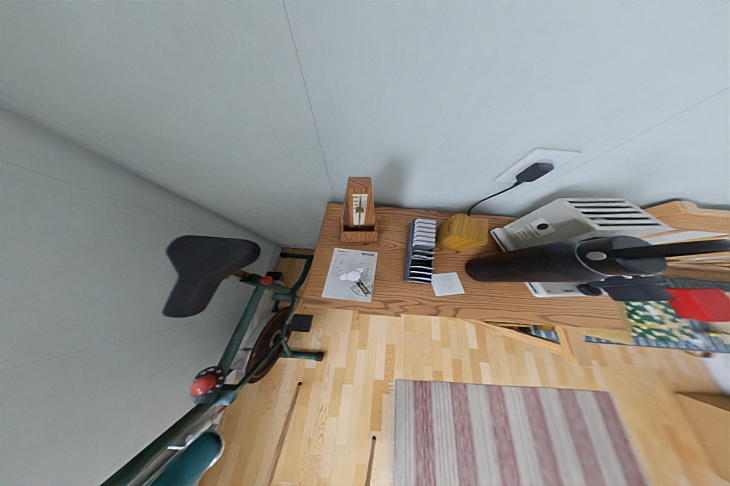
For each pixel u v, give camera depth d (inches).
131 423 18.97
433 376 37.11
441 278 15.13
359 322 41.05
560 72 6.67
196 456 11.52
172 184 17.98
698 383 38.44
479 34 5.85
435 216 17.95
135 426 19.38
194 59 7.17
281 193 18.06
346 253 15.80
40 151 11.62
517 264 10.44
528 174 11.23
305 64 7.04
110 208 15.17
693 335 22.14
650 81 6.72
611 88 7.04
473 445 32.63
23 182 11.20
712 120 7.93
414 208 19.09
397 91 7.76
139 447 20.08
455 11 5.41
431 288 14.74
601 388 37.36
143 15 6.03
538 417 34.75
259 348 24.89
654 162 10.49
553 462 32.07
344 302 13.98
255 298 22.07
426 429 33.33
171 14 5.95
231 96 8.55
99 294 15.23
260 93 8.30
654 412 35.95
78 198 13.42
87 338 14.89
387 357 38.26
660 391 37.54
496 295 14.70
